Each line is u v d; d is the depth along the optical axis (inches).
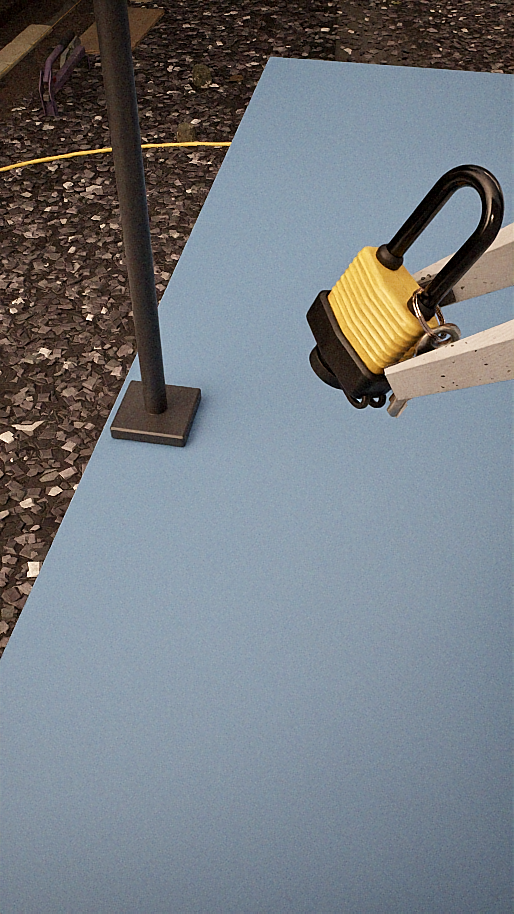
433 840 17.34
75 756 18.56
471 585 21.86
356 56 126.56
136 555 22.49
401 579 21.98
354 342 13.28
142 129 107.93
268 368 28.04
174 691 19.68
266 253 33.01
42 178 99.18
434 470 24.76
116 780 18.19
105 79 18.49
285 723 19.13
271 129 40.83
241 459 25.04
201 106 113.14
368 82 44.92
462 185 11.85
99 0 17.26
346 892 16.63
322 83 44.80
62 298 82.06
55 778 18.21
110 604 21.39
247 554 22.54
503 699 19.58
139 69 122.51
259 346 28.87
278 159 38.62
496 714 19.32
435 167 38.15
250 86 118.43
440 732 19.00
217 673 20.02
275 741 18.83
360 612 21.25
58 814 17.67
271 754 18.62
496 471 24.75
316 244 33.50
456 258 11.90
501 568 22.25
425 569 22.21
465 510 23.67
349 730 19.02
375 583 21.89
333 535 23.01
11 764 18.43
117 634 20.77
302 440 25.63
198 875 16.83
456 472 24.71
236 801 17.88
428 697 19.61
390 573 22.12
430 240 33.75
